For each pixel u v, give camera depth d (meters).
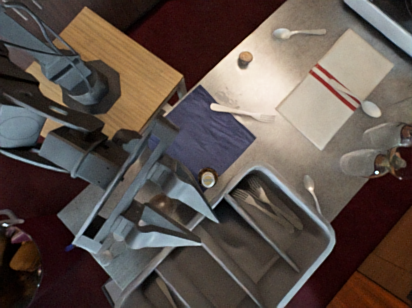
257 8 1.684
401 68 0.658
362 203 1.482
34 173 1.479
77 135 0.182
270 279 0.538
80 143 0.180
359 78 0.649
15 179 1.472
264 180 0.583
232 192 0.594
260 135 0.622
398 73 0.656
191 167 0.605
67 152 0.175
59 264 1.147
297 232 0.581
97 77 0.627
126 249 0.573
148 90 0.705
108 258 0.494
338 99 0.639
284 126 0.627
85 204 0.588
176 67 1.604
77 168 0.175
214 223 0.582
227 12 1.675
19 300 1.145
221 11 1.676
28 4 1.010
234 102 0.635
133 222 0.189
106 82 0.683
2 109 0.153
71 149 0.174
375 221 1.466
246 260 0.570
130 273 0.565
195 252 0.571
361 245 1.443
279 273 0.531
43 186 1.467
